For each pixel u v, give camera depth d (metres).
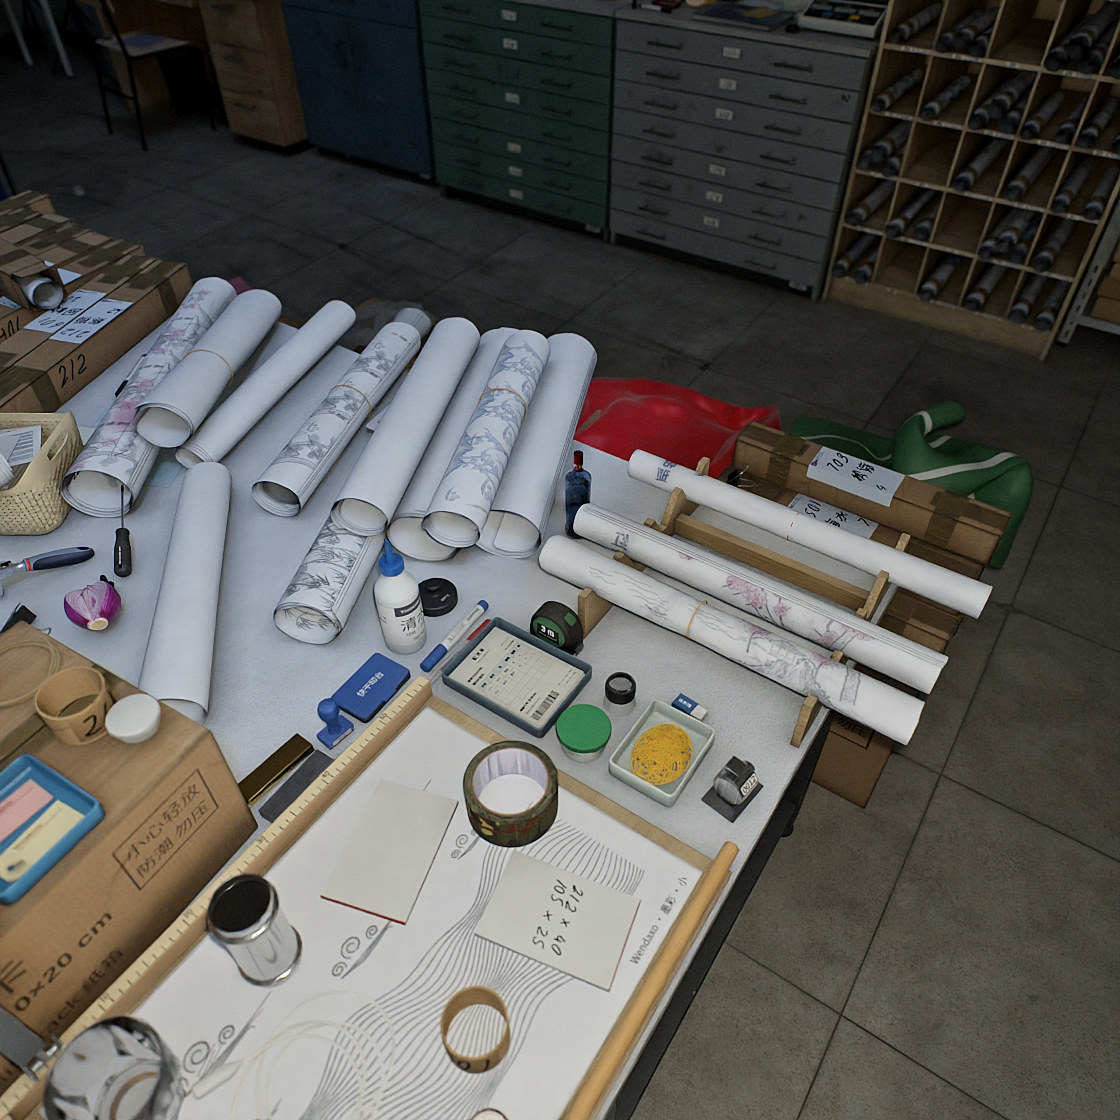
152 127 4.968
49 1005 0.810
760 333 3.282
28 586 1.297
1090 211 2.779
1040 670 2.126
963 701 2.061
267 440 1.553
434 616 1.244
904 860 1.779
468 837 0.989
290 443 1.433
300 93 4.412
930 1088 1.484
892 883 1.744
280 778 1.053
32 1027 0.801
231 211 4.121
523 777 1.045
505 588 1.287
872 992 1.596
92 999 0.861
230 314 1.694
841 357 3.157
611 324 3.339
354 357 1.751
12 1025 0.720
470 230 3.952
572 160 3.672
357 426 1.523
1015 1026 1.553
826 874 1.758
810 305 3.433
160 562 1.332
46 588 1.294
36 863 0.749
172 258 3.769
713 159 3.317
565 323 3.349
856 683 1.029
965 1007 1.576
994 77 2.890
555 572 1.205
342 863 0.961
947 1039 1.539
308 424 1.467
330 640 1.199
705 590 1.183
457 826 0.999
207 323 1.724
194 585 1.203
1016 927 1.679
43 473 1.321
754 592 1.144
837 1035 1.545
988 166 3.100
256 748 1.091
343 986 0.875
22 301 1.730
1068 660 2.148
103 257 1.914
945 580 1.170
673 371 3.098
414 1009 0.859
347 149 4.455
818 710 1.103
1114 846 1.797
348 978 0.880
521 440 1.391
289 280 3.615
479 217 4.053
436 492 1.232
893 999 1.587
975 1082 1.490
